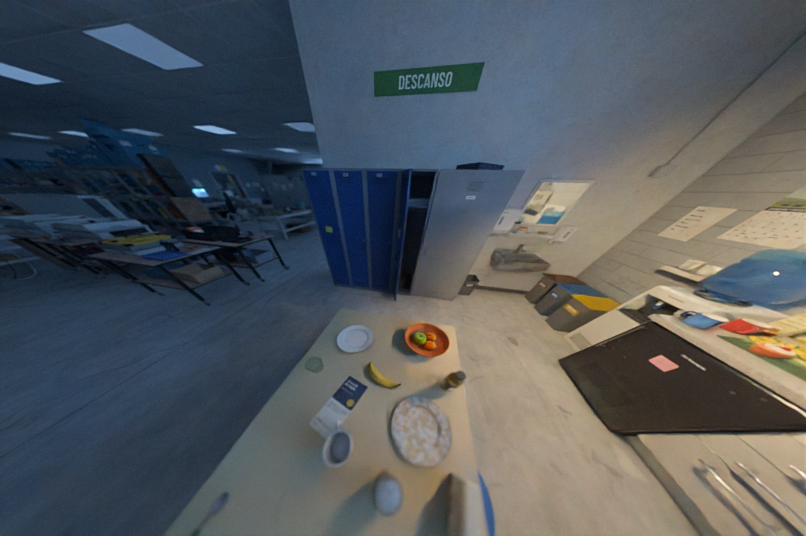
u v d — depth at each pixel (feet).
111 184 11.874
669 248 4.377
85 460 2.825
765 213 3.227
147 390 3.801
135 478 2.670
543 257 6.420
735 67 3.077
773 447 1.969
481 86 3.819
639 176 4.335
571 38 3.197
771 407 1.970
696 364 2.521
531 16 3.124
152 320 5.726
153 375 4.099
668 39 3.019
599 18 3.011
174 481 2.655
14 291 6.946
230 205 19.267
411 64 3.799
